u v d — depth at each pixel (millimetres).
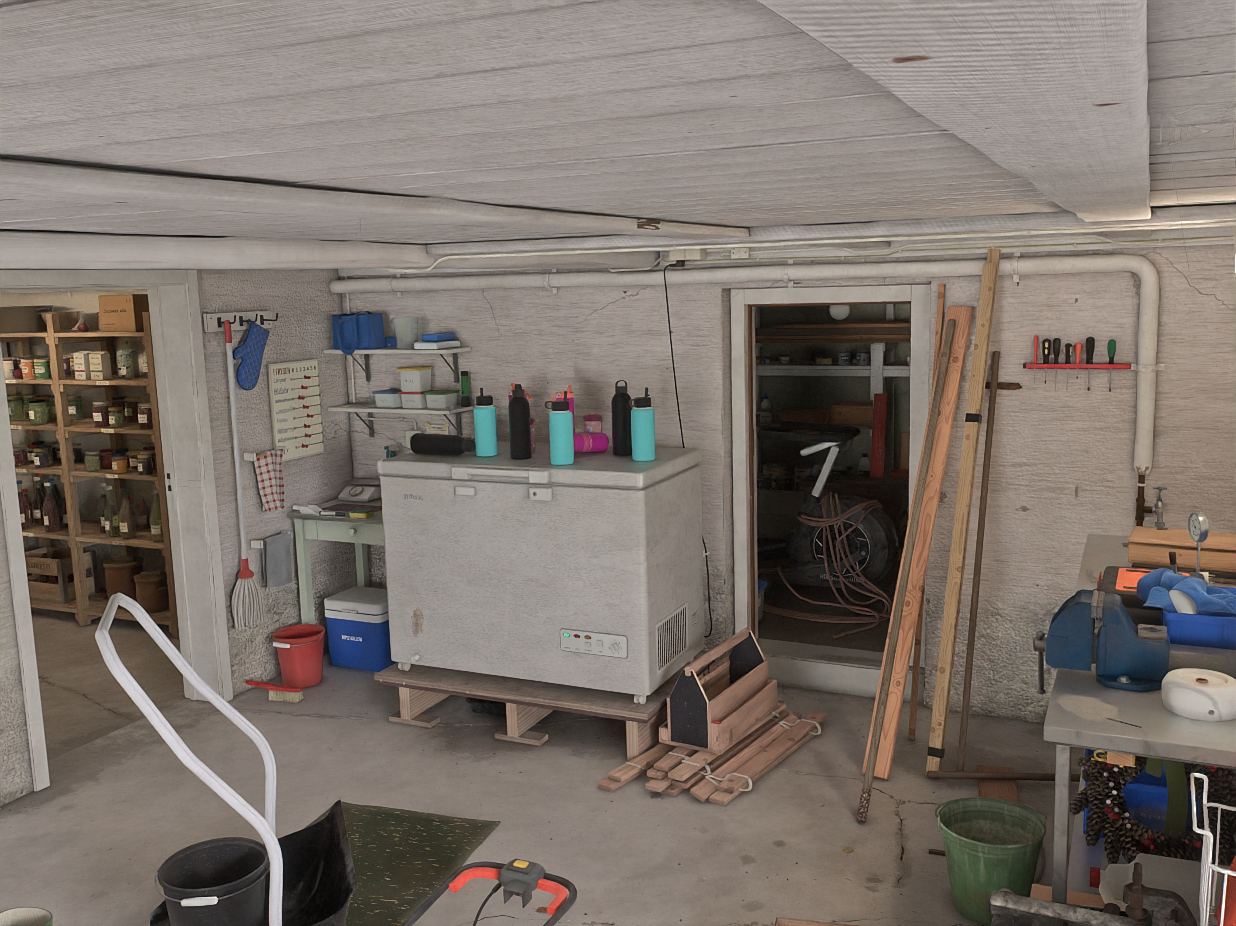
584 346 5127
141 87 704
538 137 999
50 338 6007
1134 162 1143
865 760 4101
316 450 5500
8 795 4091
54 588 6390
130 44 581
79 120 836
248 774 4262
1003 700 4578
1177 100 890
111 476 5972
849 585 5658
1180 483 4186
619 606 4245
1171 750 2140
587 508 4238
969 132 844
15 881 3538
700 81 736
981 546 4208
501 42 603
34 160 1070
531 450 4655
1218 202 2428
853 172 1426
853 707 4744
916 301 4582
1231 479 4116
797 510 7044
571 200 1742
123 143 961
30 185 1049
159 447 5798
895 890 3332
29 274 4057
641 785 4067
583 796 3995
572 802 3951
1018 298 4321
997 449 4439
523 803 3955
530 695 4427
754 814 3825
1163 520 4230
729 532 5036
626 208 1990
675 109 860
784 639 5222
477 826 3786
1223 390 4082
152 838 3786
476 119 881
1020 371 4358
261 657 5236
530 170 1281
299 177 1301
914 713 4389
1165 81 796
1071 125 832
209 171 1201
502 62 658
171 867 3071
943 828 3167
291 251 2796
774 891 3345
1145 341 4088
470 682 4592
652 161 1219
